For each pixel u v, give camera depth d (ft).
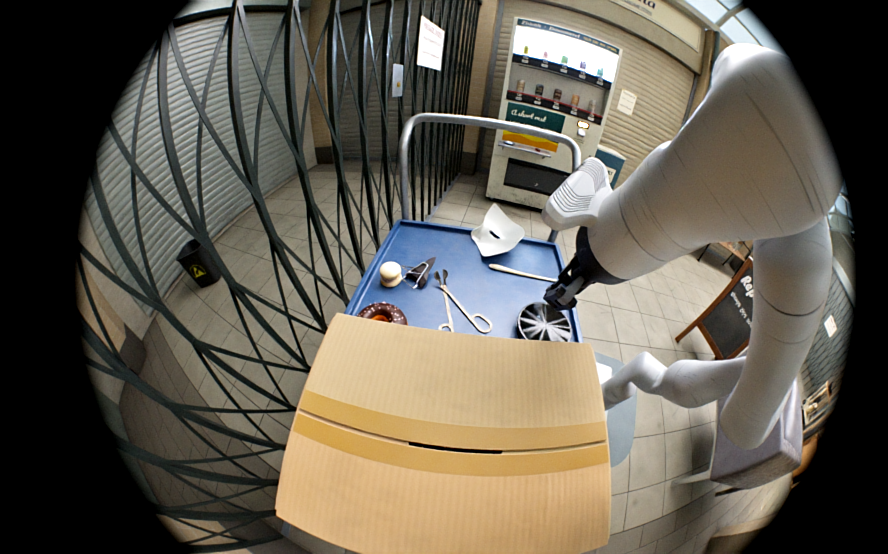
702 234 0.242
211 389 2.068
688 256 7.258
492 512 0.417
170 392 1.425
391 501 0.414
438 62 3.303
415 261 1.855
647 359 1.435
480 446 0.570
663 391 0.988
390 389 0.669
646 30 2.821
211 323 2.949
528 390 0.712
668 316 4.569
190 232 0.649
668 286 5.463
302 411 0.558
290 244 5.010
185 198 0.553
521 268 1.928
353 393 0.636
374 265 1.719
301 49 4.668
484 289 1.719
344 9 3.873
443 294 1.645
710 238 0.232
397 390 0.671
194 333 2.609
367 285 1.619
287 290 3.993
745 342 2.184
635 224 0.384
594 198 0.540
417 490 0.453
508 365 0.776
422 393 0.676
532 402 0.682
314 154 9.048
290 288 4.042
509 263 1.956
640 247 0.405
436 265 1.846
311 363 3.071
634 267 0.465
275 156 6.607
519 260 1.999
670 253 0.349
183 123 1.760
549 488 0.469
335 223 5.785
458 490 0.466
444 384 0.706
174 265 3.056
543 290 1.773
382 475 0.469
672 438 2.377
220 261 0.952
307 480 0.391
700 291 5.571
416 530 0.356
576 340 1.443
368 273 1.643
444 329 1.445
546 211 0.552
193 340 0.711
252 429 1.981
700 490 1.296
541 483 0.483
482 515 0.410
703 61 2.325
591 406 0.668
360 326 0.818
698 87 3.395
